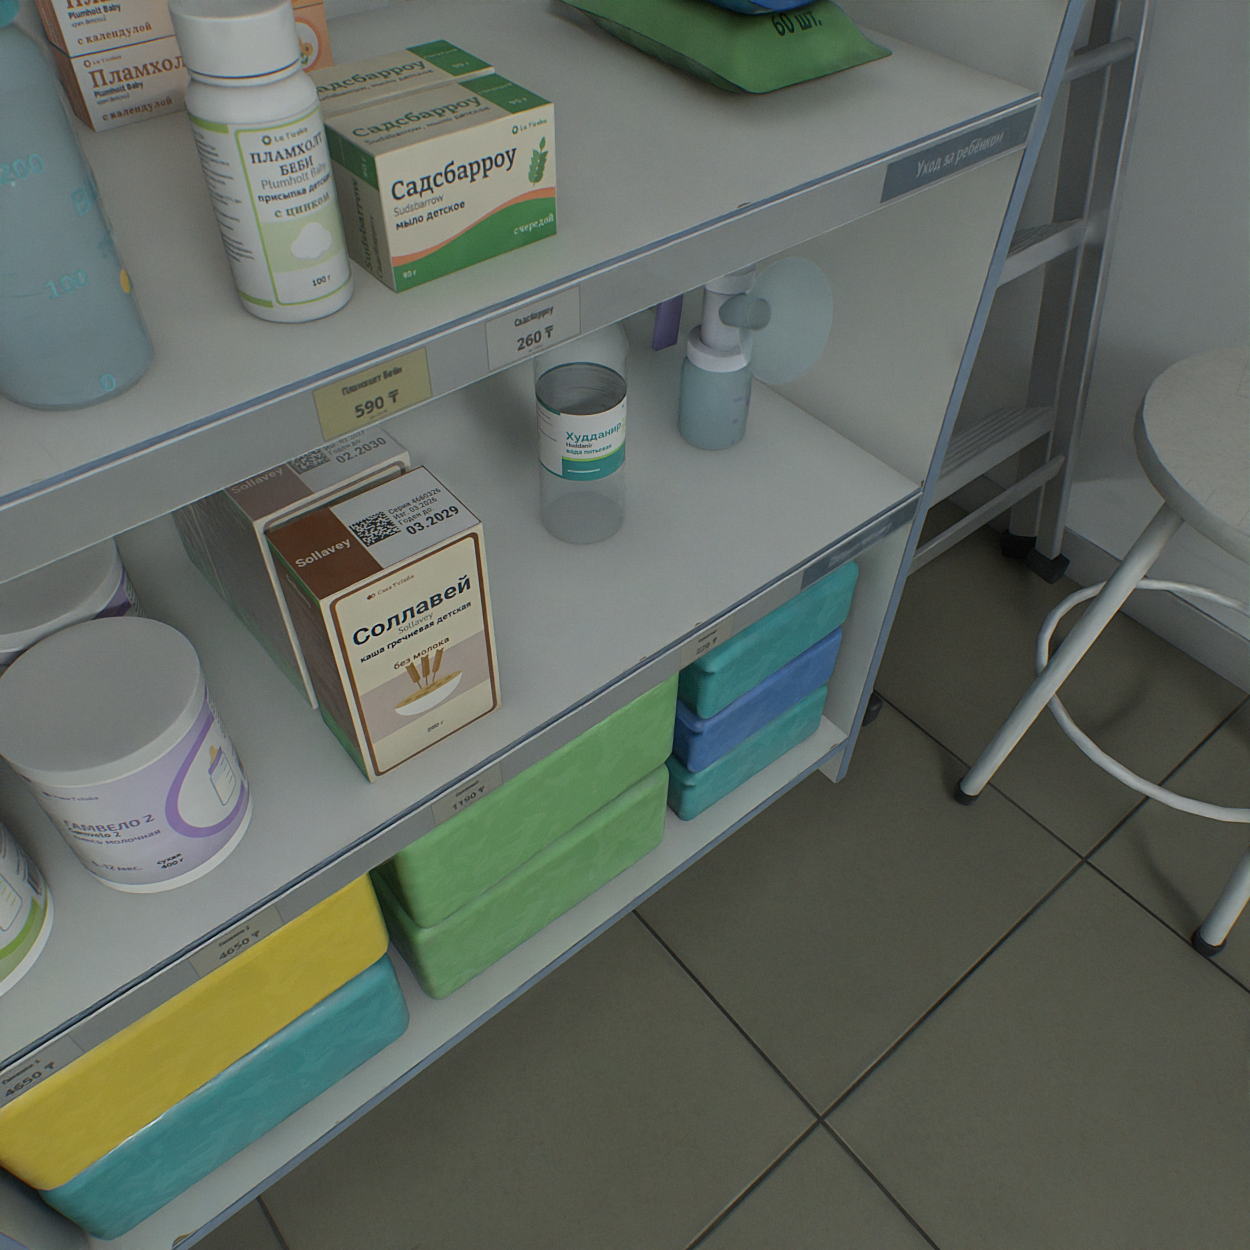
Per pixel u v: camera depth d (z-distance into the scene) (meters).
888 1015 0.965
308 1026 0.739
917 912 1.036
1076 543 1.331
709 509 0.805
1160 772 1.159
